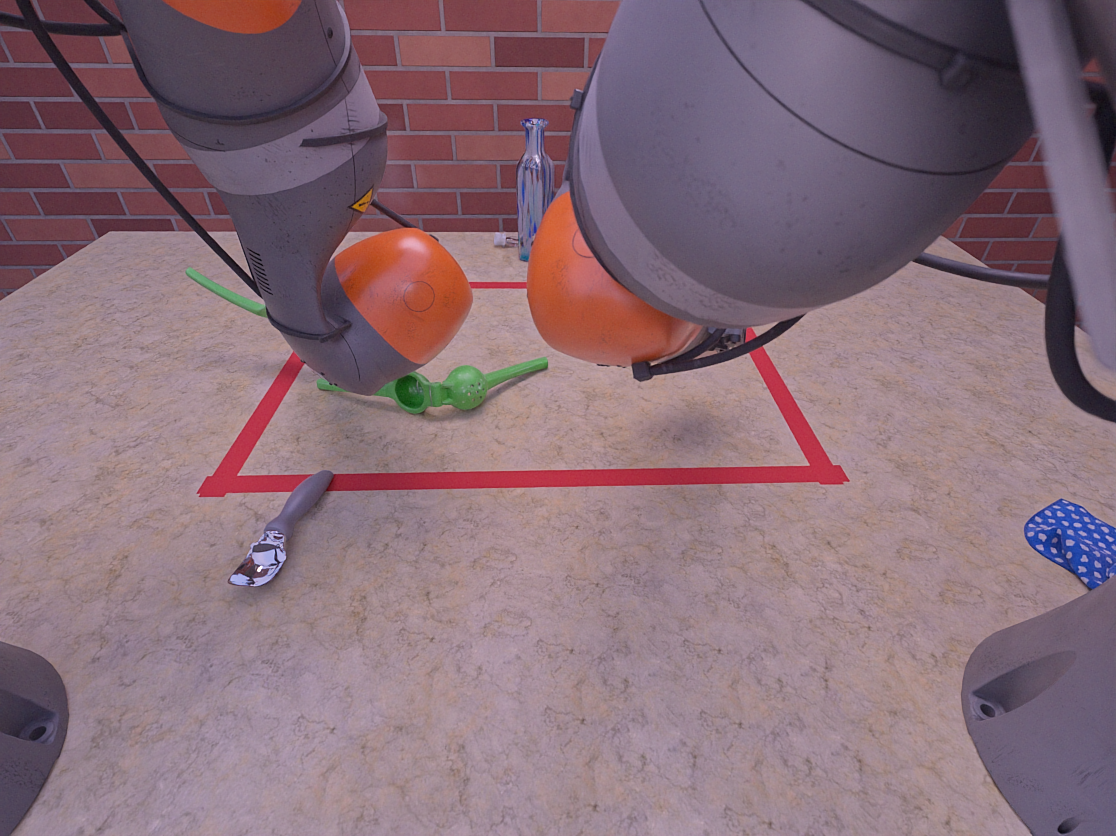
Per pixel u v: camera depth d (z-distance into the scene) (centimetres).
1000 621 55.6
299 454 73.0
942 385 87.0
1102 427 79.5
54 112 136.0
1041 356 93.9
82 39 127.7
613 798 43.4
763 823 42.3
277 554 58.8
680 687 50.1
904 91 13.9
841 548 62.4
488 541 62.5
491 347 93.9
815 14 13.4
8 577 58.1
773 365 90.7
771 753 46.0
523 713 48.2
